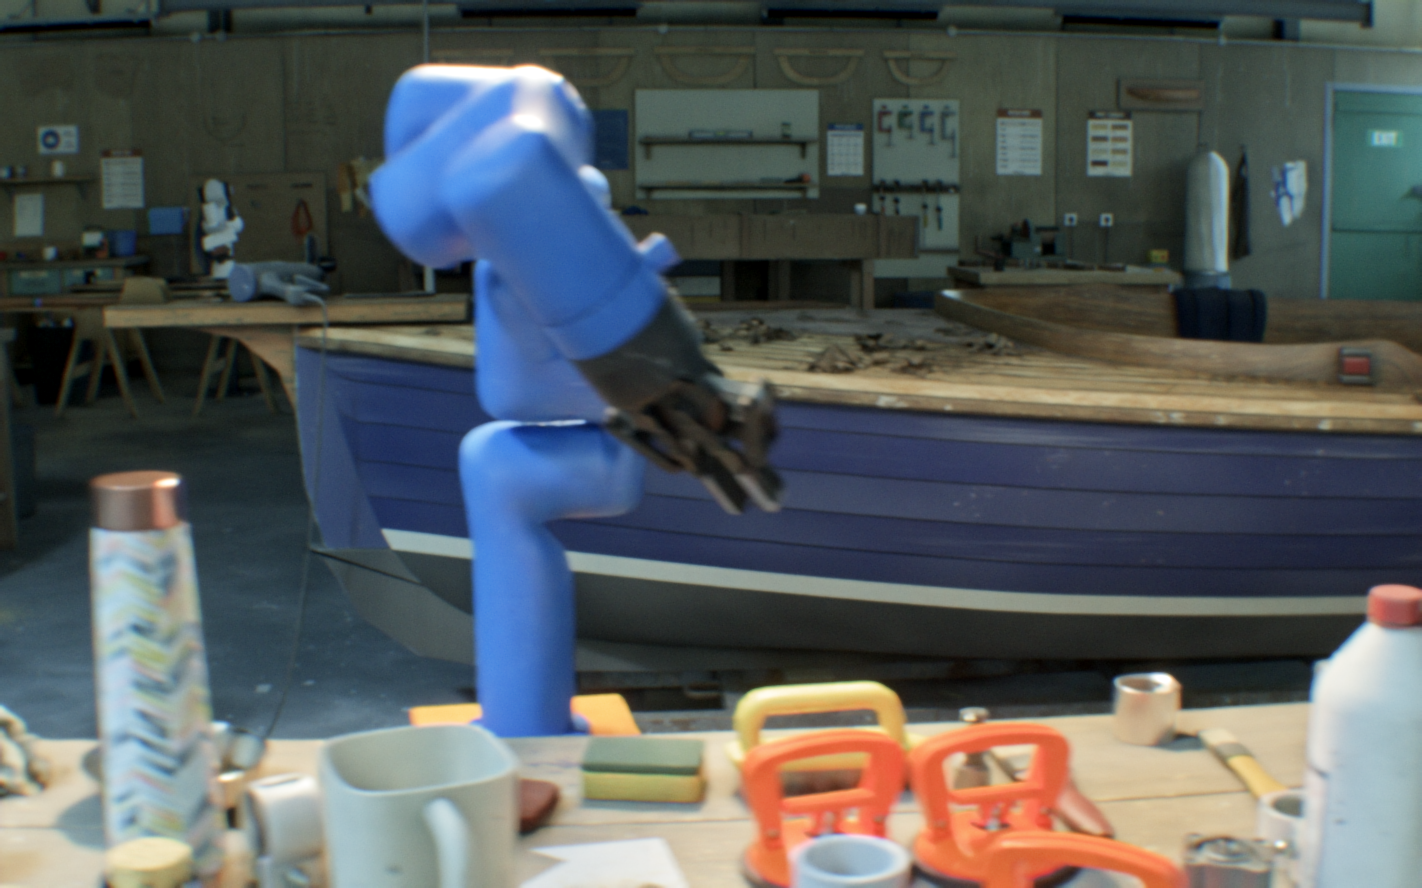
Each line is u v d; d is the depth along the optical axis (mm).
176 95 10991
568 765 1307
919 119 11435
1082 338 3021
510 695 1508
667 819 1196
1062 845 902
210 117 11037
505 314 1387
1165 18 10995
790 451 2919
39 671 4203
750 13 11469
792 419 2892
